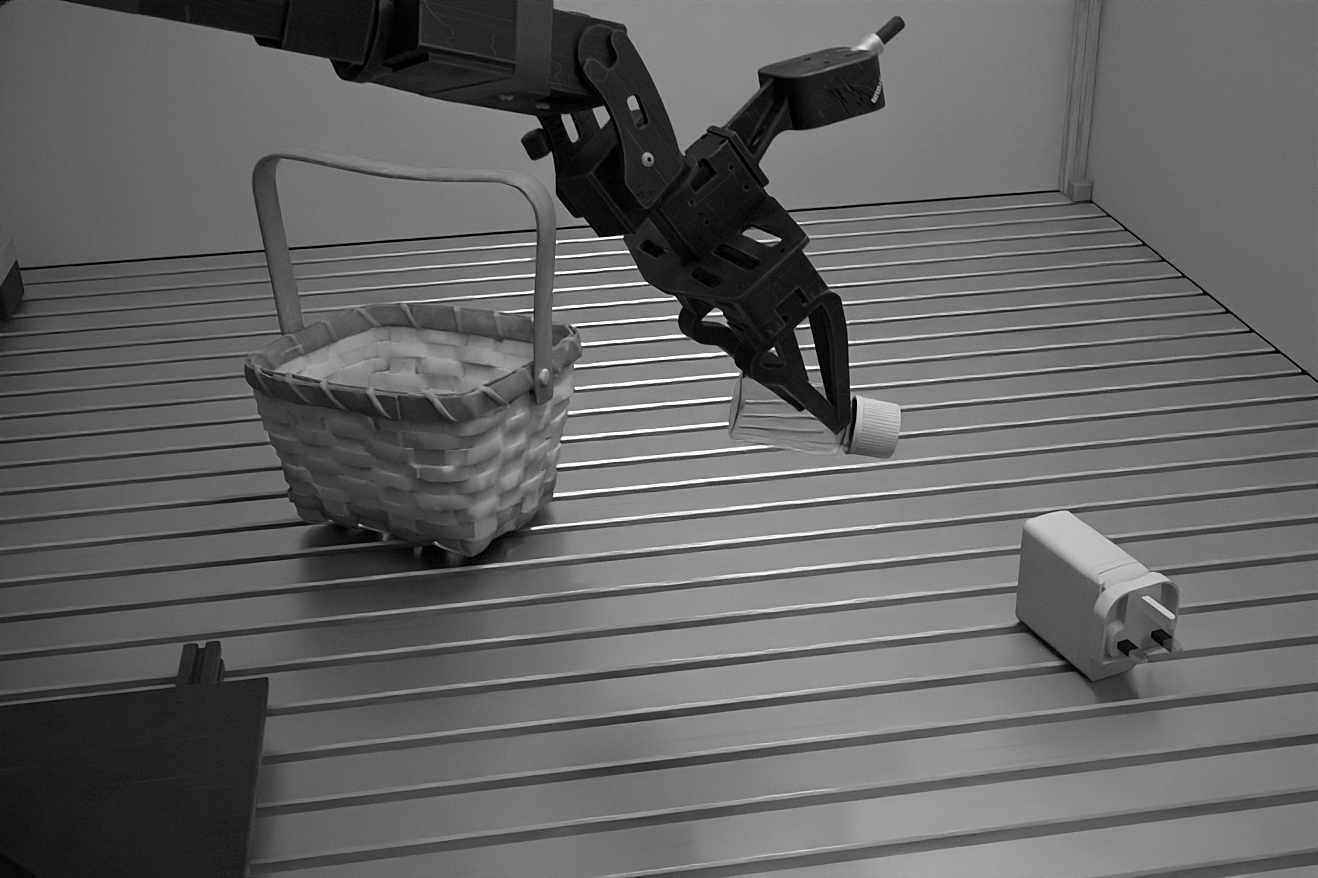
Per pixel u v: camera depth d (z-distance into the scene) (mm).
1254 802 782
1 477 1112
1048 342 1274
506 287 1410
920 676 875
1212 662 880
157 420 1187
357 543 1019
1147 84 1433
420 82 653
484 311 1068
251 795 758
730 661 899
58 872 714
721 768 809
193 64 1427
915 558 988
